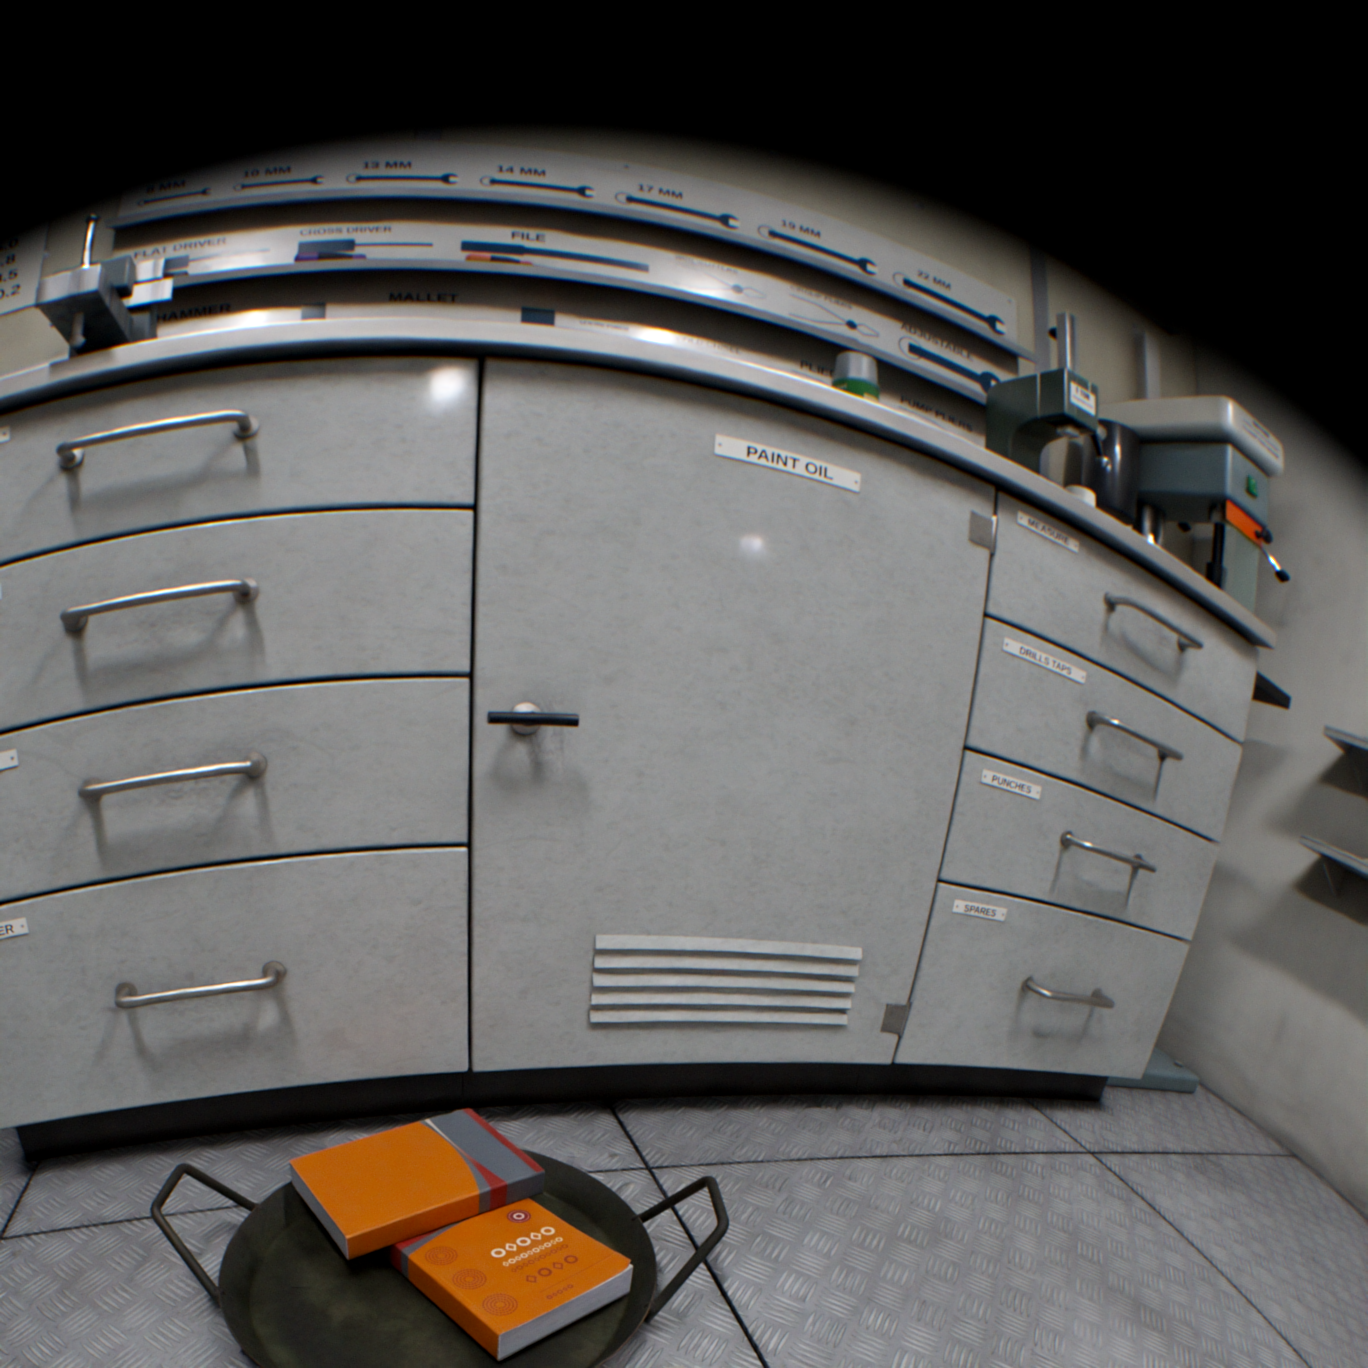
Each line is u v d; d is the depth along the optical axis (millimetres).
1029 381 436
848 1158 950
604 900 776
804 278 480
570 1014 860
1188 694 624
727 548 527
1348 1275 840
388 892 728
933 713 661
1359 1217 994
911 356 585
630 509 493
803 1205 856
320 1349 662
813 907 815
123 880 657
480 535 498
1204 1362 683
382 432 408
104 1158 898
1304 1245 890
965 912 839
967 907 835
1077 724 668
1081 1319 728
